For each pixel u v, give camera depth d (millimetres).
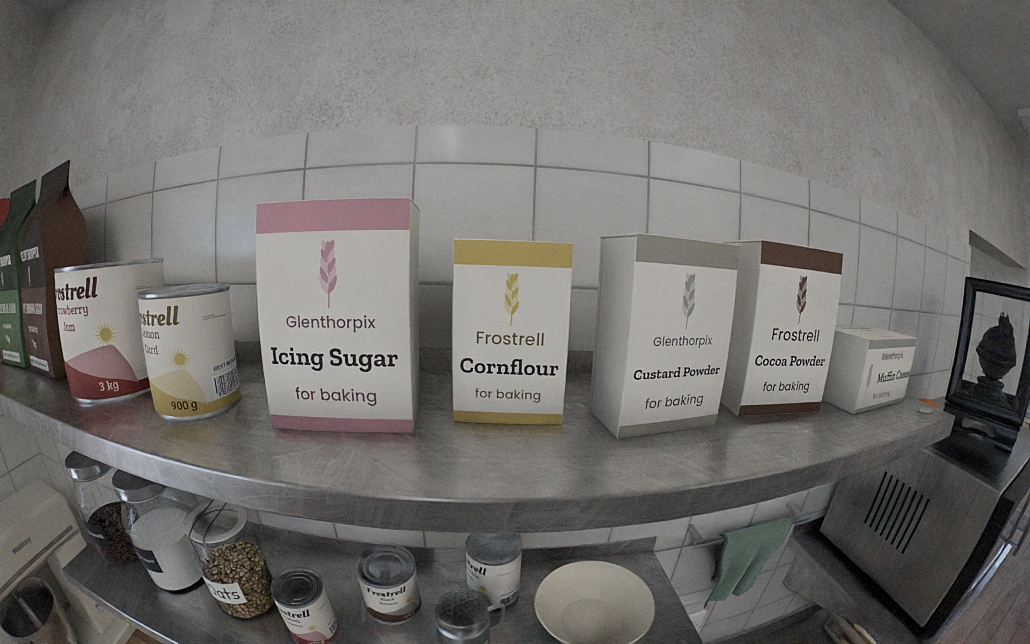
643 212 463
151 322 239
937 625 211
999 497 193
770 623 659
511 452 282
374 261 273
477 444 293
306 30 386
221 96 390
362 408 292
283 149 413
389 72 412
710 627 642
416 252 329
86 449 194
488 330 317
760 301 323
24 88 259
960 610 218
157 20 335
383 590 383
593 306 480
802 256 313
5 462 304
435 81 419
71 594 320
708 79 439
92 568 272
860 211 485
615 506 229
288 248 260
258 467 222
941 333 560
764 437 295
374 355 286
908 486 384
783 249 313
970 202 514
